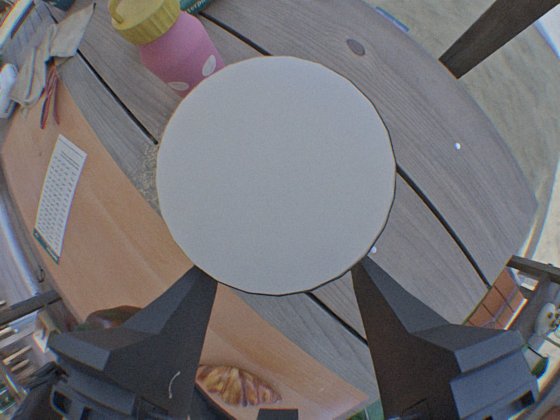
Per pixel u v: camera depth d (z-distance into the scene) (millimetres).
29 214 304
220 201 79
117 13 103
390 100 258
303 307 276
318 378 277
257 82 75
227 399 244
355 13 254
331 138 74
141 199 282
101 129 285
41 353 1238
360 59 258
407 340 61
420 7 923
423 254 264
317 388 278
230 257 80
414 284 266
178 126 79
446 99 252
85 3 282
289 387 280
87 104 286
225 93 77
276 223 77
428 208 262
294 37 262
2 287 1256
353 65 259
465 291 261
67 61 288
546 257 924
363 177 74
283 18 262
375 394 276
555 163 892
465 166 255
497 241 255
